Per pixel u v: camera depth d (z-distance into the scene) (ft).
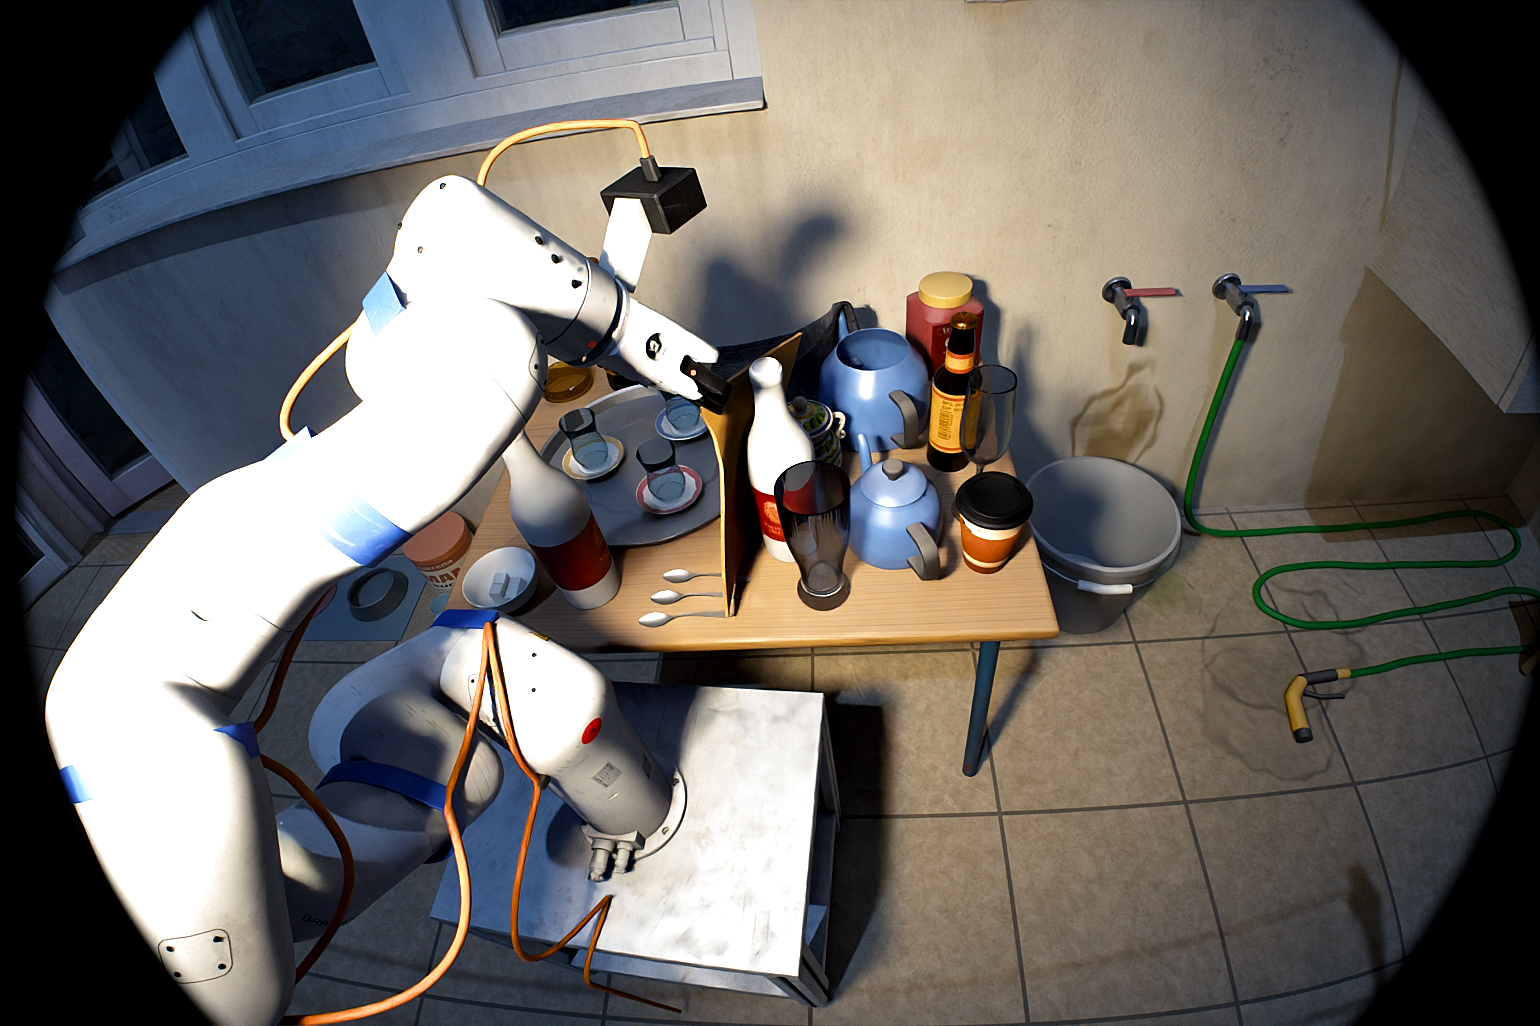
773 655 4.596
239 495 0.978
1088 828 3.604
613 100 3.265
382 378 1.201
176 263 3.625
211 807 0.794
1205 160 3.111
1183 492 4.895
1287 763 3.661
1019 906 3.385
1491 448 4.389
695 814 2.419
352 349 1.250
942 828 3.713
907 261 3.623
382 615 5.178
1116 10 2.650
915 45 2.825
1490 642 3.892
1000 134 3.100
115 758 0.711
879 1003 3.159
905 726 4.150
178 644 0.900
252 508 0.979
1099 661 4.284
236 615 0.964
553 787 1.906
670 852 2.335
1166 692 4.078
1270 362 3.989
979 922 3.359
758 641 2.572
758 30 2.802
